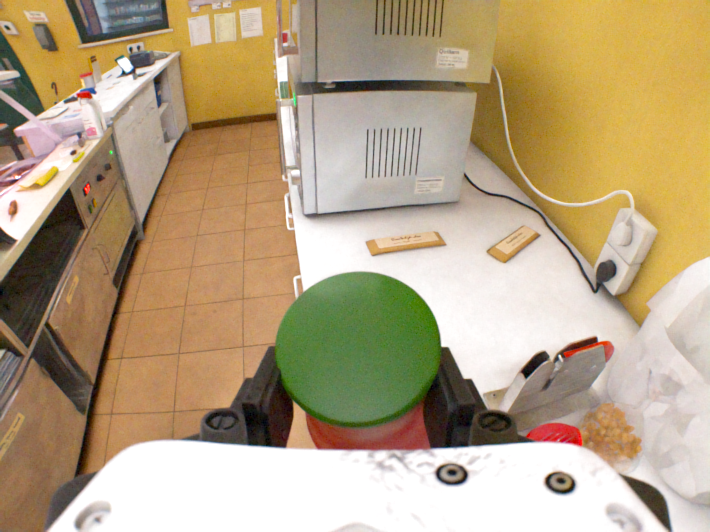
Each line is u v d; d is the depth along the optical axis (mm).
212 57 3379
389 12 656
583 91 753
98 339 1515
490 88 1154
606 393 573
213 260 2208
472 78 779
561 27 760
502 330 686
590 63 705
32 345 1022
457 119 837
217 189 2836
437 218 955
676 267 582
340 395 115
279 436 116
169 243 2324
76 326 1330
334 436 152
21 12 2658
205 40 3242
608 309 726
